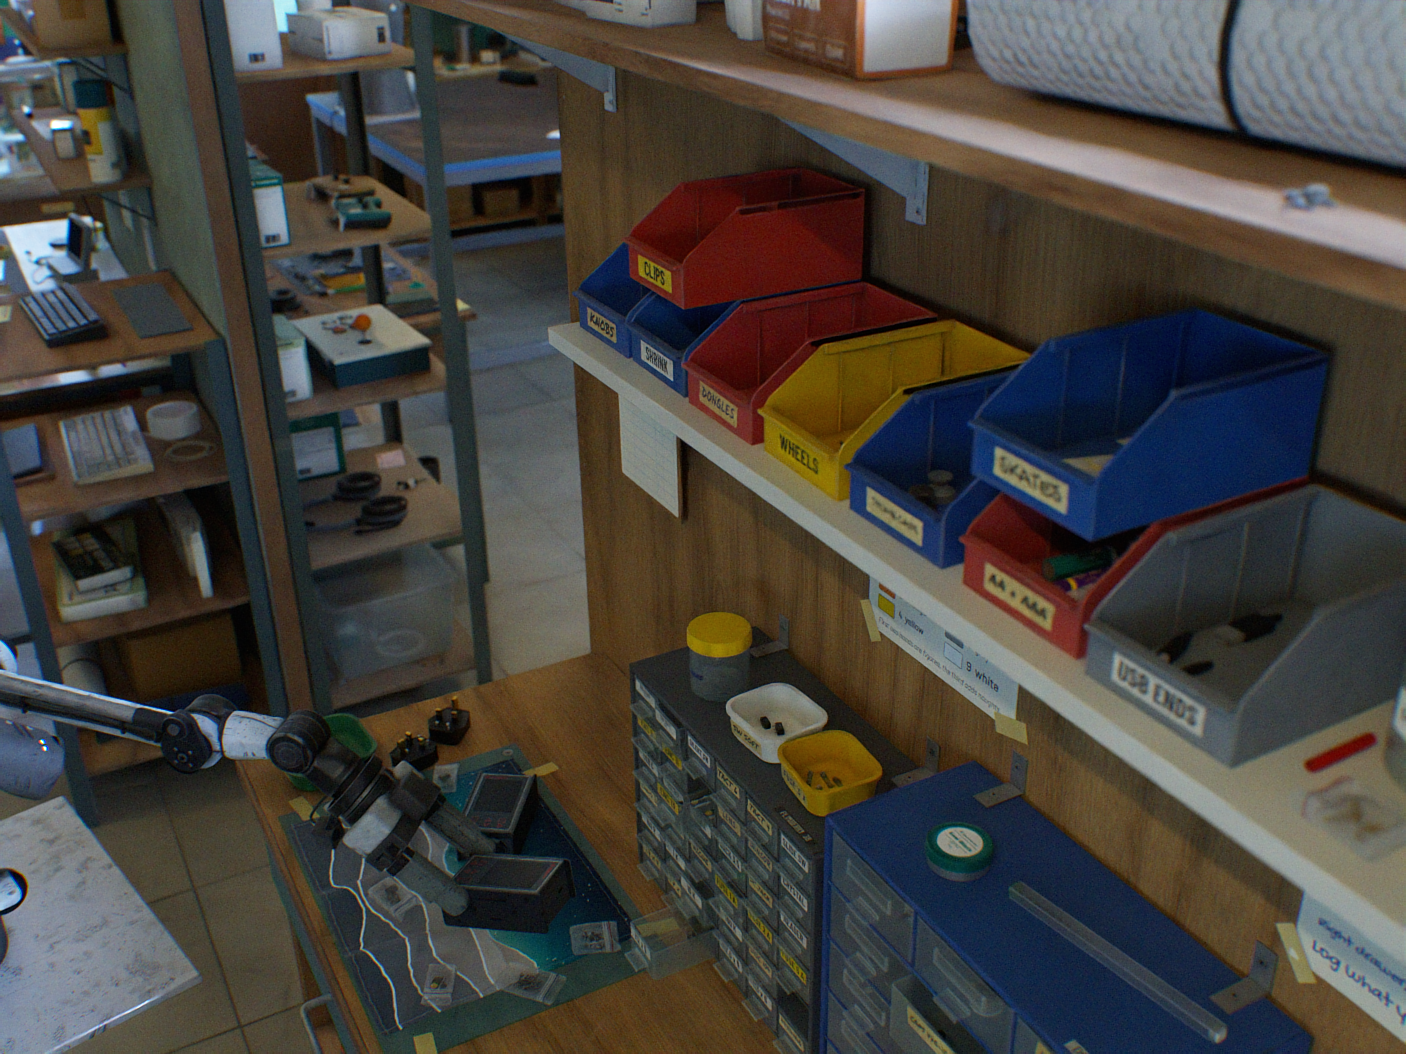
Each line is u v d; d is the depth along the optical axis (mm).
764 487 1024
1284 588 846
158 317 2828
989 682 1199
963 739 1255
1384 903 619
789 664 1481
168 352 2666
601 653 2000
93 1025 1565
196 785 3077
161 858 2862
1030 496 802
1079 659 800
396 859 1382
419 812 1398
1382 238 531
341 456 3348
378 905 1541
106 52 2961
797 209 1145
